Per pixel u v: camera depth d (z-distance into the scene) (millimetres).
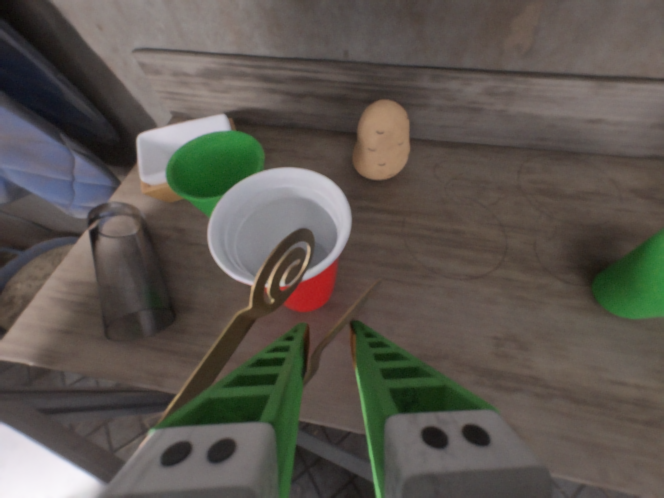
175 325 265
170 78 370
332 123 387
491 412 51
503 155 365
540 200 326
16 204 897
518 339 249
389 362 75
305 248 276
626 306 239
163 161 340
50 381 1040
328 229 226
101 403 449
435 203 329
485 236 304
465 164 359
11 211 959
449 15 276
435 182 345
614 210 316
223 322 265
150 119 469
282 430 56
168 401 626
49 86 416
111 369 247
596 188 333
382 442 53
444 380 63
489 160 361
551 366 238
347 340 253
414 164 362
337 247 165
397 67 314
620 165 350
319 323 262
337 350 249
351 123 381
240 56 337
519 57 297
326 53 327
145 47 360
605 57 285
